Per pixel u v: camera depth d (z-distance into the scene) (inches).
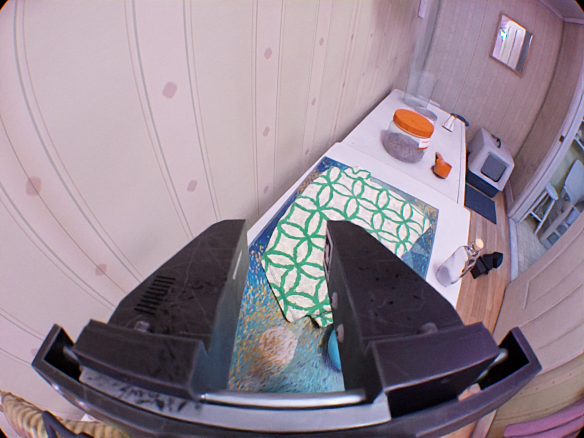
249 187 14.13
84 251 6.14
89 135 4.83
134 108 5.75
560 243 28.40
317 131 18.64
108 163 5.86
